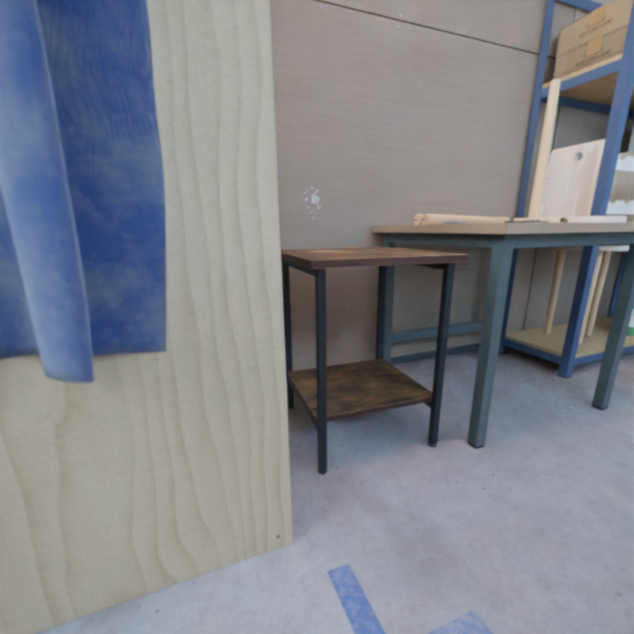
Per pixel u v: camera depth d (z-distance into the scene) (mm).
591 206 1345
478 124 1379
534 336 1676
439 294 1532
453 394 1318
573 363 1437
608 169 1216
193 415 551
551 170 1473
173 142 445
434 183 1375
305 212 1213
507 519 753
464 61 1286
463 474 891
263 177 497
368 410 918
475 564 653
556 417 1152
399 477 883
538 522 744
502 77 1364
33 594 531
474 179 1441
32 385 457
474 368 1559
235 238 504
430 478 878
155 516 572
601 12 1229
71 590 552
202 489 592
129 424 518
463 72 1296
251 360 563
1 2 276
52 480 498
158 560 596
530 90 1429
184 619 566
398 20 1165
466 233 890
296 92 1101
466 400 1271
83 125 406
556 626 551
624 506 785
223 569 649
